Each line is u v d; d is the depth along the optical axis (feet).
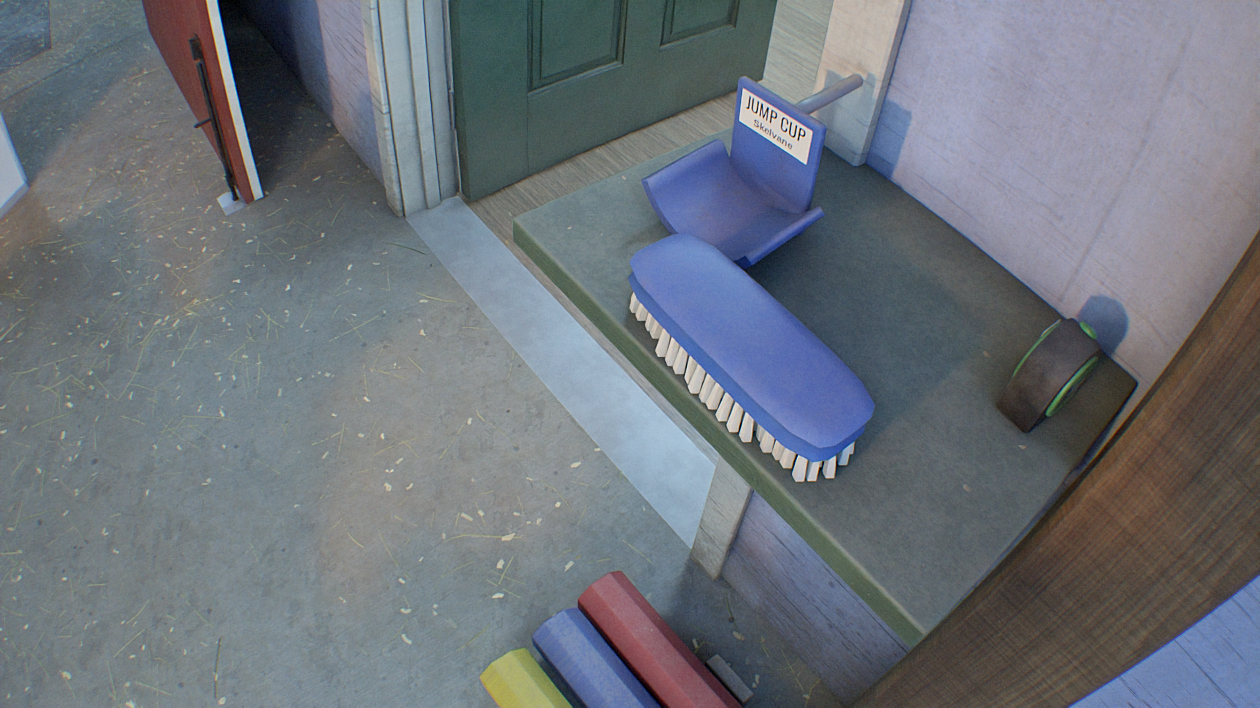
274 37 7.575
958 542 1.450
